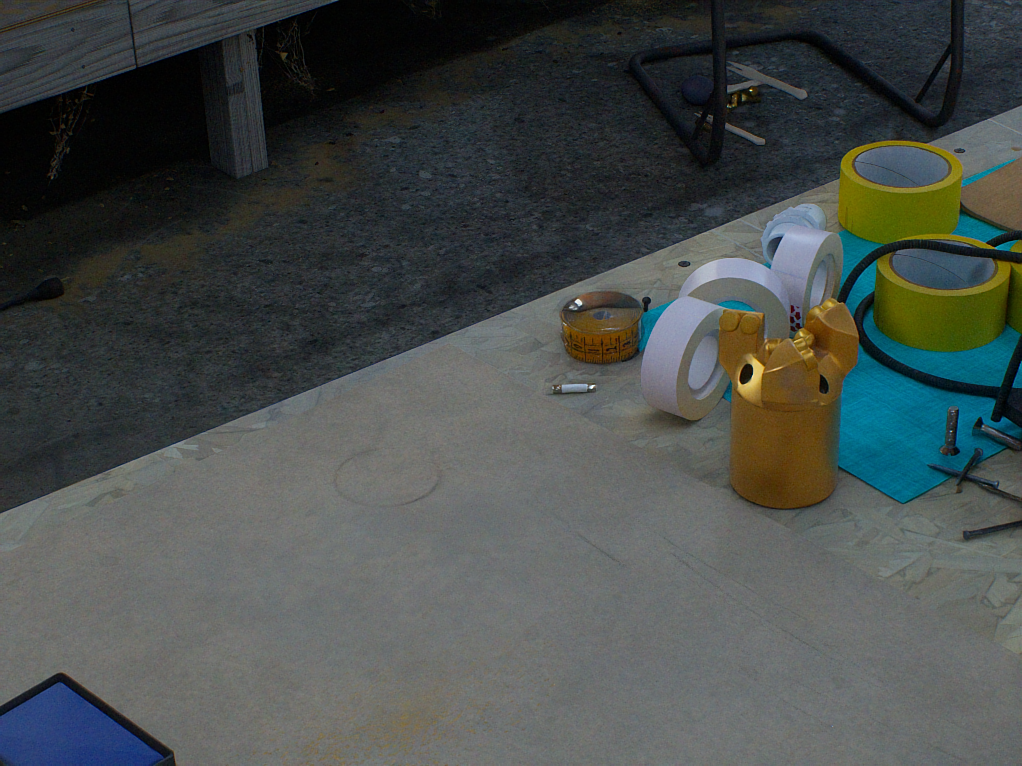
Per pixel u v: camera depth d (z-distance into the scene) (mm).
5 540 1413
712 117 4249
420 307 3631
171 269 3777
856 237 1744
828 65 4473
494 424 1496
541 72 4488
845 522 1401
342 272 3748
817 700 1229
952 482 1438
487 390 1536
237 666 1273
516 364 1589
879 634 1280
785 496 1410
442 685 1252
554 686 1248
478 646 1282
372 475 1445
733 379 1406
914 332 1581
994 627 1302
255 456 1470
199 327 3595
